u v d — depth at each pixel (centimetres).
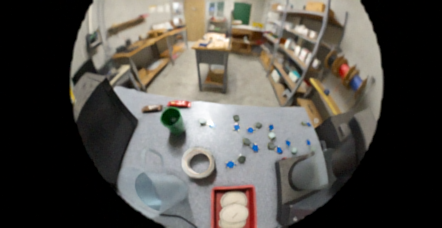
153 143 27.7
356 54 41.9
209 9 394.3
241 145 32.1
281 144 31.7
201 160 26.7
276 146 31.1
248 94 180.8
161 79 196.5
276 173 21.9
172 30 248.8
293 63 171.3
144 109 36.9
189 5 324.2
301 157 23.1
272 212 10.2
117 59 103.3
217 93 177.5
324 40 93.2
